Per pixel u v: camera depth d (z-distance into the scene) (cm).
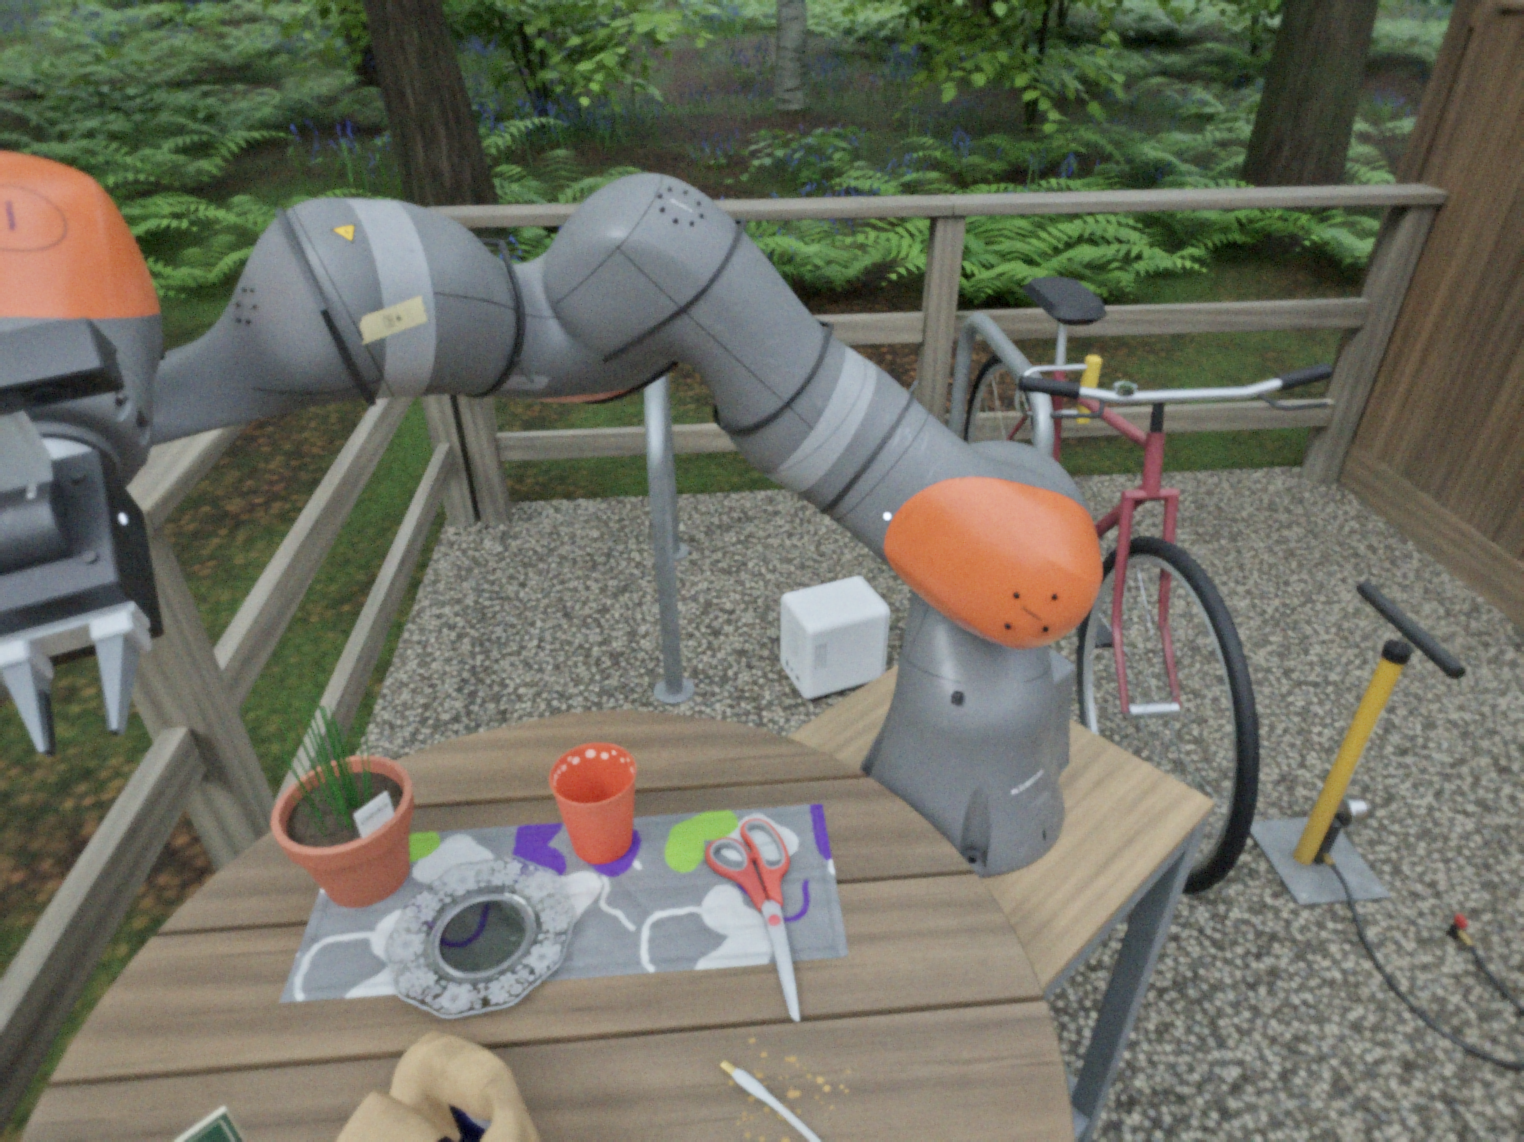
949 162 718.3
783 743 105.1
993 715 95.7
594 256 70.5
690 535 319.2
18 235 50.7
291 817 84.9
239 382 63.7
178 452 142.7
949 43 787.7
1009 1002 80.1
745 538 317.5
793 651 247.2
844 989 80.2
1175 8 811.6
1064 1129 70.7
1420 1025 173.4
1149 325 311.0
